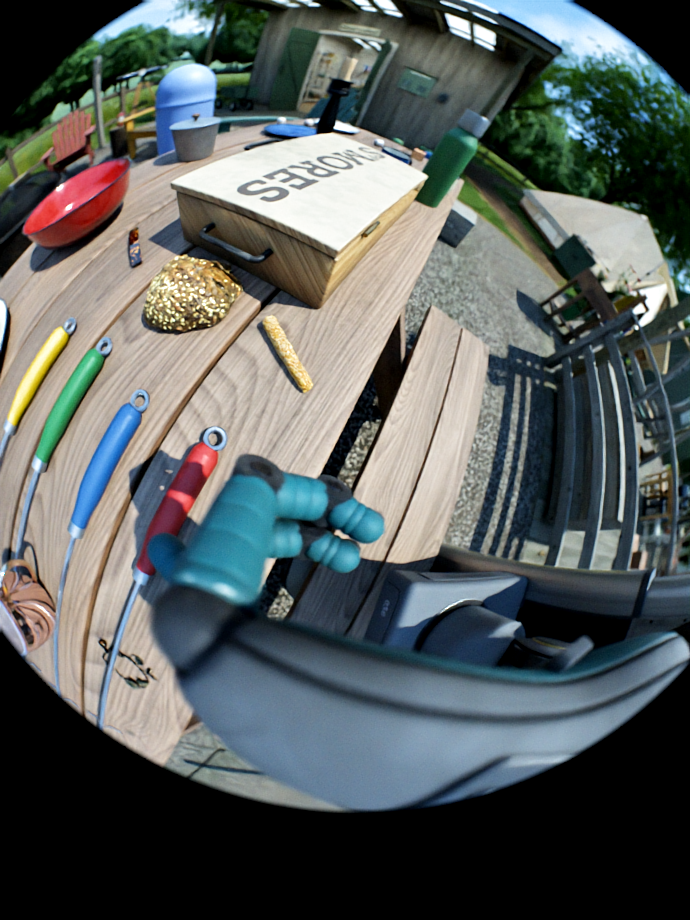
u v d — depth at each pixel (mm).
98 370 163
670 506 1435
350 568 60
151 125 1634
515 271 2330
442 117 2508
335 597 405
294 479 62
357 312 303
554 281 2952
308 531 63
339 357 271
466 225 1724
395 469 567
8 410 85
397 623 215
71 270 176
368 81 1933
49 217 128
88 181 167
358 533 62
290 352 238
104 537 117
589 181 19548
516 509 1158
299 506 58
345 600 407
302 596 387
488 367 1476
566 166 20070
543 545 1128
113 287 200
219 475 188
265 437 215
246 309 255
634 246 2784
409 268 376
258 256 218
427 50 1341
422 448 611
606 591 142
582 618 144
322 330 277
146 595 111
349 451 993
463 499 1075
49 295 151
